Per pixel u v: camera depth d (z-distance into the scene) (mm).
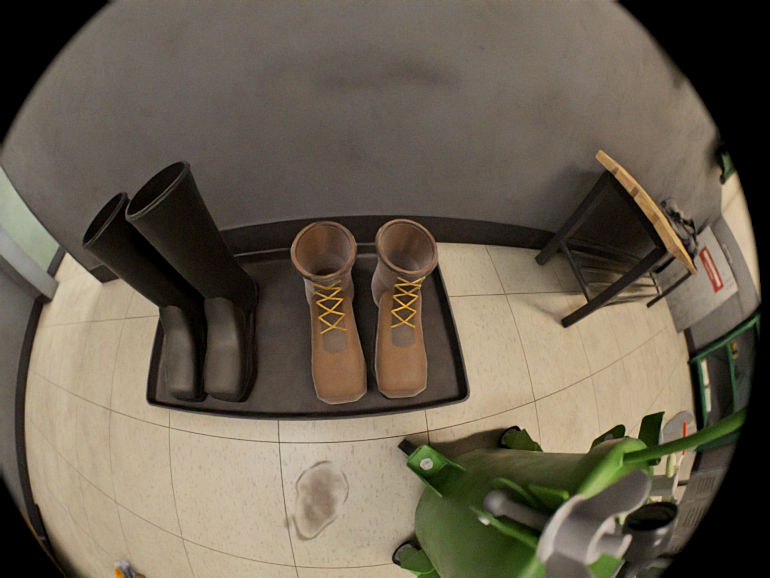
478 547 111
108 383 371
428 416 423
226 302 375
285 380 439
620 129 173
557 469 126
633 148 192
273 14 108
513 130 299
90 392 340
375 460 381
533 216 520
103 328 444
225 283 359
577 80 137
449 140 345
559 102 204
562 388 443
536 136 296
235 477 339
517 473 165
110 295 502
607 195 379
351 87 250
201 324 451
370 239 600
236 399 372
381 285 424
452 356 473
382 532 309
